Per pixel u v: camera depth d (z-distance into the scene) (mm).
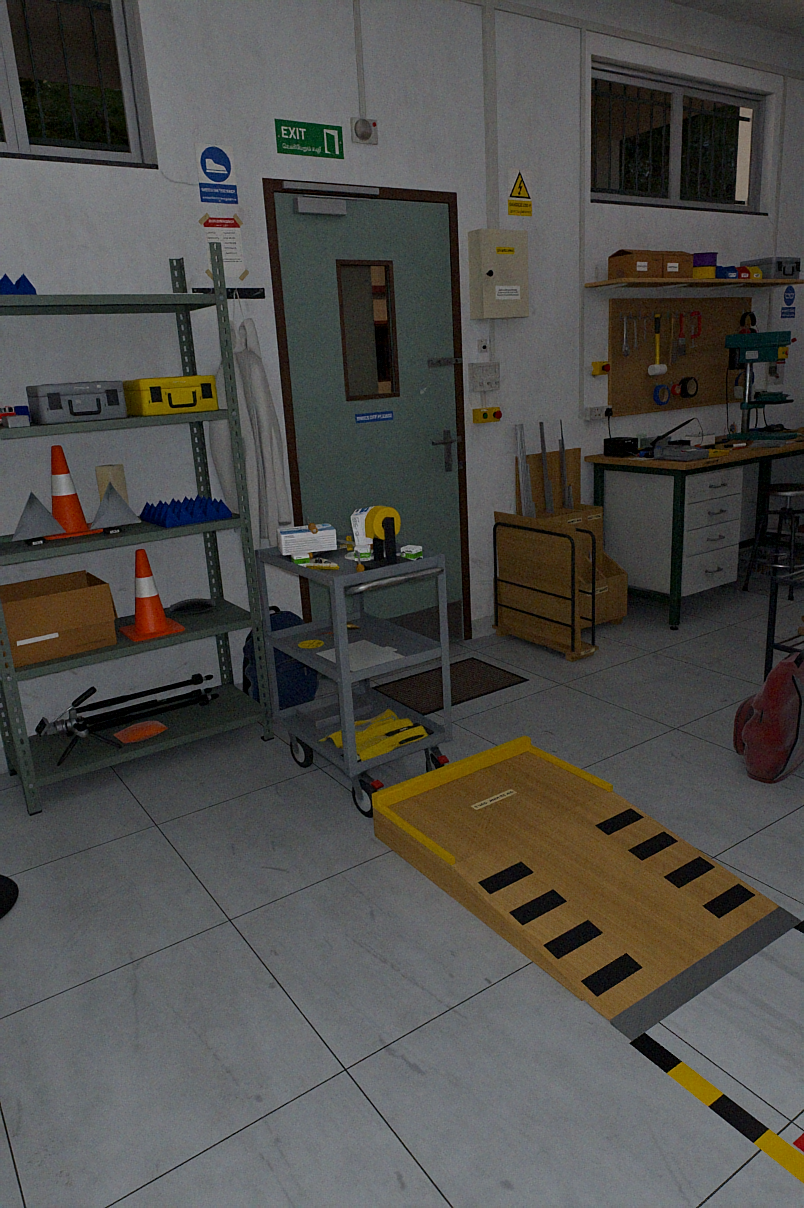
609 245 4250
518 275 3841
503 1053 1705
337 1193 1436
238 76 3059
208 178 3069
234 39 3025
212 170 3072
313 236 3348
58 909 2259
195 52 2960
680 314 4582
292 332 3380
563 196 4019
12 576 2966
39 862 2487
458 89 3582
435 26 3462
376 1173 1468
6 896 2287
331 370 3512
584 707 3349
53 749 2969
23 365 2851
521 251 3824
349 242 3441
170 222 3027
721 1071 1632
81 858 2495
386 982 1920
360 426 3645
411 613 4008
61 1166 1516
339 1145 1525
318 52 3208
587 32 3905
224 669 3508
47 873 2428
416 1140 1525
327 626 3029
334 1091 1639
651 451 4409
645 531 4276
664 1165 1451
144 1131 1576
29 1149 1553
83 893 2323
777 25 4541
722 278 4496
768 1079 1609
